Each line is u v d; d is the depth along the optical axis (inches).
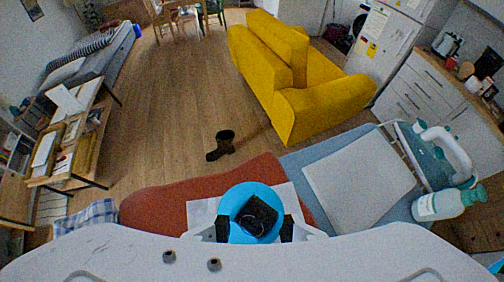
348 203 11.53
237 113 62.19
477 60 24.56
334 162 13.86
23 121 37.76
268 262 2.10
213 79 74.45
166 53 90.87
